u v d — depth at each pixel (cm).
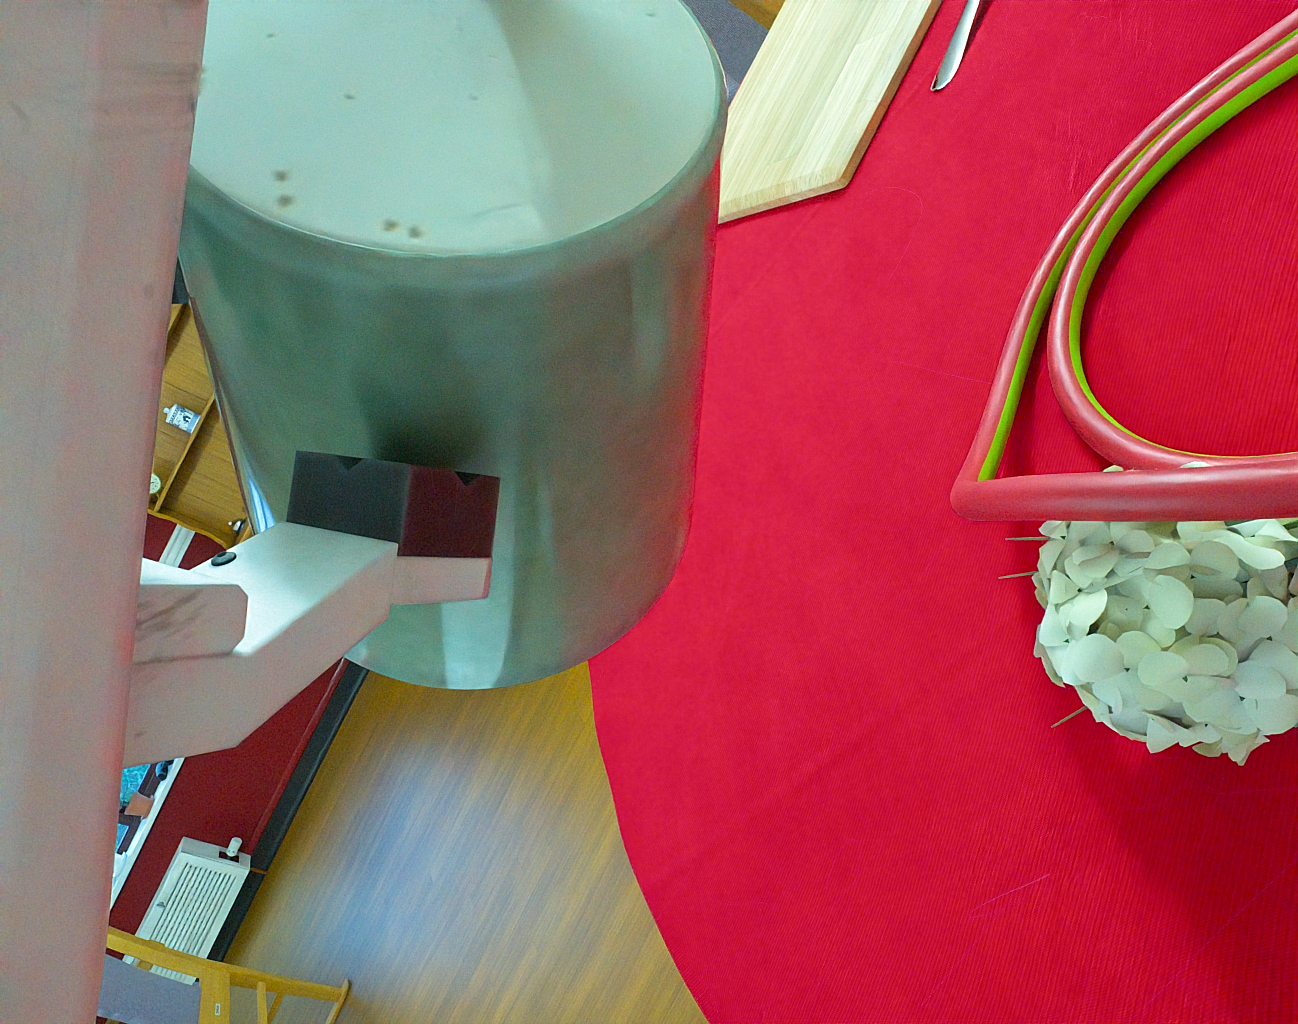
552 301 8.5
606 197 8.5
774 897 31.4
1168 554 17.2
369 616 8.0
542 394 9.5
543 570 12.6
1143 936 20.7
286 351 9.1
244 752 398.1
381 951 251.6
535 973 178.2
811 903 29.9
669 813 38.9
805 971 28.8
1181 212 29.1
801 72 61.3
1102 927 21.5
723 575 43.6
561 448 10.5
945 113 44.9
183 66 5.1
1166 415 26.3
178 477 359.9
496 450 10.1
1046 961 22.3
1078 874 22.6
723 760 37.3
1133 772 22.6
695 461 15.2
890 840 28.3
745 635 39.8
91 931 5.3
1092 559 18.7
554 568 12.7
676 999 140.1
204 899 390.9
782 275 52.8
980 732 27.2
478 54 9.3
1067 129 36.0
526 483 10.8
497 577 12.4
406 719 327.8
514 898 199.1
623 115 9.1
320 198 8.0
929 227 41.6
